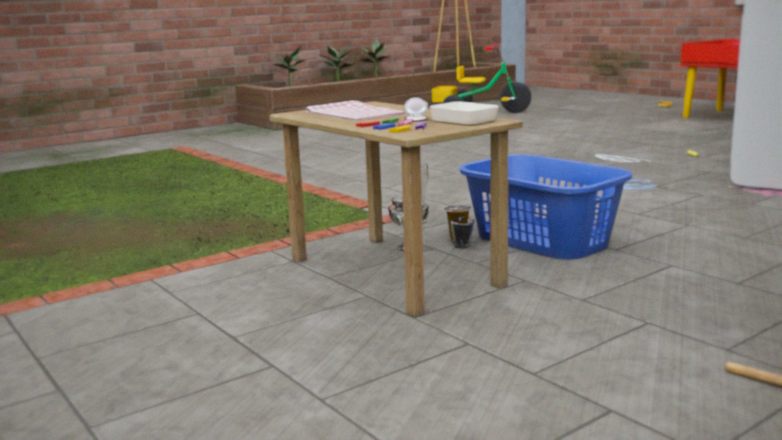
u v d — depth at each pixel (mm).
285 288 2475
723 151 4356
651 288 2360
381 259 2724
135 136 5677
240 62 6113
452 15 7331
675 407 1675
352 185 3868
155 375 1916
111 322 2255
